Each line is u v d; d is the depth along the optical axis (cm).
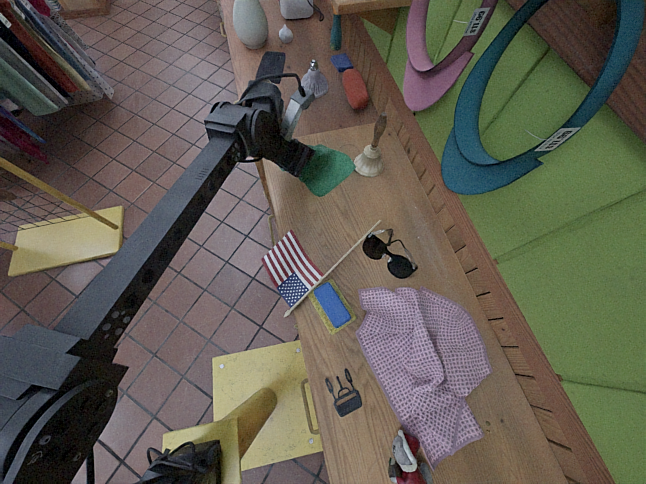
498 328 49.5
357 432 43.5
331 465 41.7
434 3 46.4
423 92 48.0
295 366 126.9
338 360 47.9
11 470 14.5
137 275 23.0
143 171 173.6
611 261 29.1
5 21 121.5
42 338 18.5
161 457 44.2
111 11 247.8
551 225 34.8
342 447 42.7
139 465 111.7
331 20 98.6
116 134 186.3
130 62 218.3
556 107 30.9
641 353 28.3
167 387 123.6
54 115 192.7
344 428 43.7
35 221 157.5
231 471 55.2
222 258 150.1
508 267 43.7
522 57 33.5
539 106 32.8
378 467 41.7
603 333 31.6
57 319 135.1
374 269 55.0
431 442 42.8
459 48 37.4
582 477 39.1
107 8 243.5
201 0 258.0
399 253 56.6
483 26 34.9
